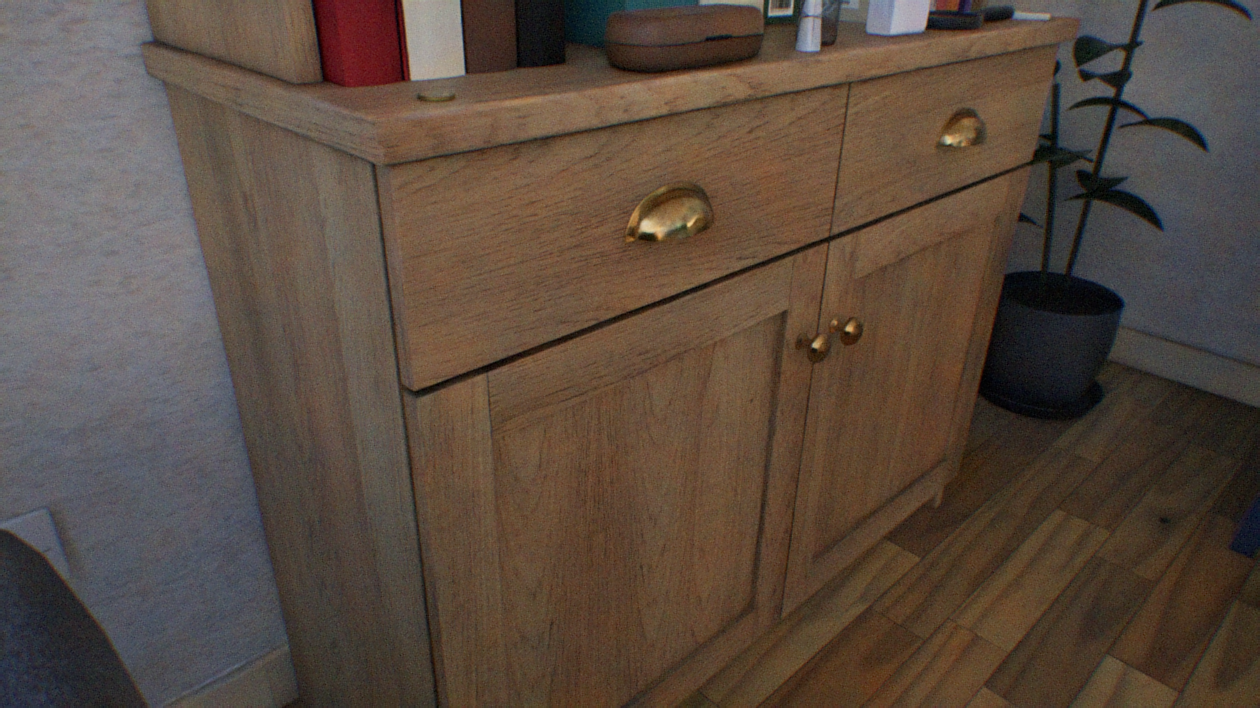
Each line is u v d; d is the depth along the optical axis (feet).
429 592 2.217
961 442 4.635
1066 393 5.767
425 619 2.279
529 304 2.067
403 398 1.975
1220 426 5.790
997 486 5.102
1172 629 4.096
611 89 1.956
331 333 2.141
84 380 2.641
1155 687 3.780
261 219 2.244
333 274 2.021
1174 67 5.791
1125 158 6.163
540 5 2.115
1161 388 6.253
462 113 1.701
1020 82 3.596
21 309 2.462
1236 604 4.261
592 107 1.932
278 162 2.050
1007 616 4.140
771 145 2.533
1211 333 6.114
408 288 1.809
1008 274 6.108
